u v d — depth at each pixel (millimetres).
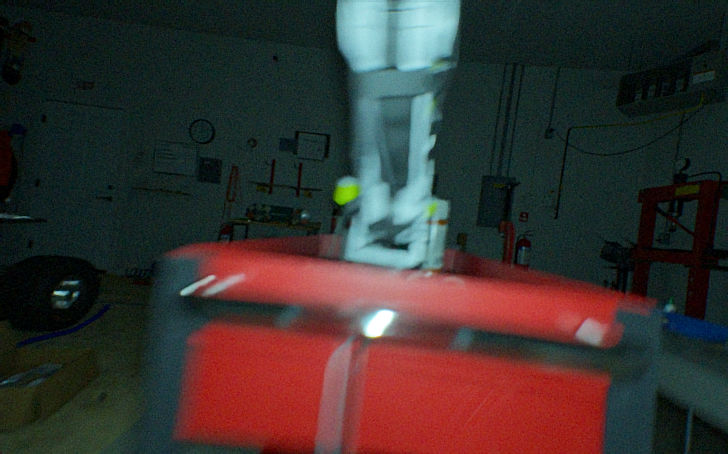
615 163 4007
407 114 319
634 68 3938
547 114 4031
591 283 4016
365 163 322
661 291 3574
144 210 4192
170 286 305
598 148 4013
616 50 3625
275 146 4139
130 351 2120
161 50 4182
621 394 292
